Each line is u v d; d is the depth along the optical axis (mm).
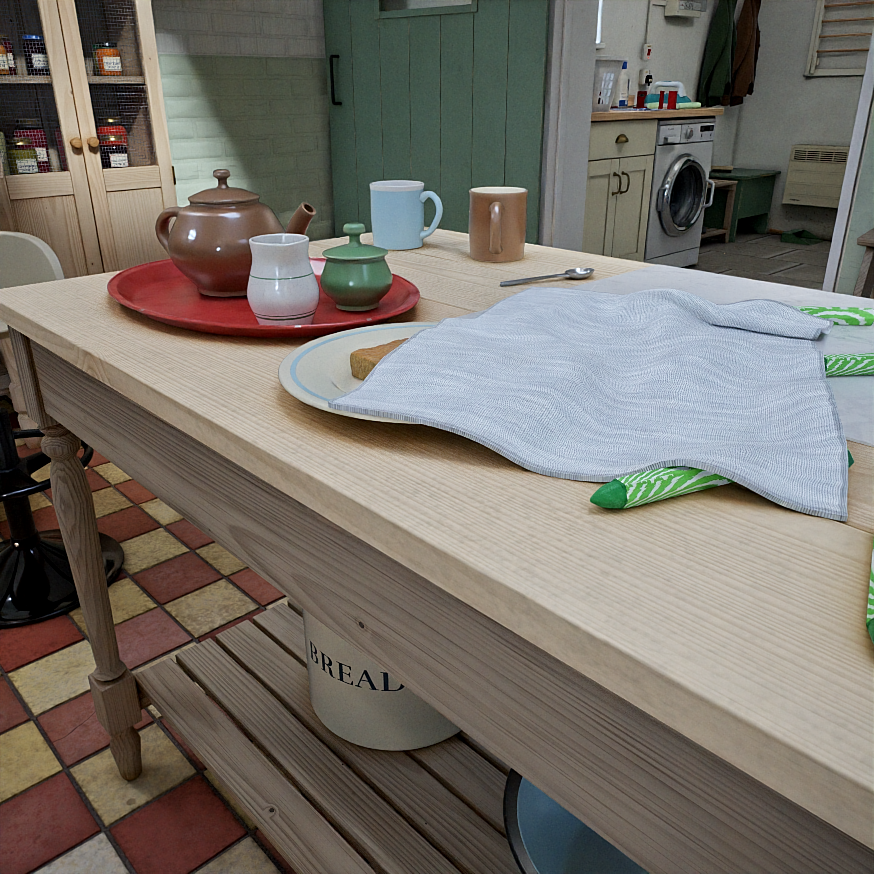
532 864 804
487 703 456
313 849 936
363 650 547
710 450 475
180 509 727
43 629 1596
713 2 5184
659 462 461
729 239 5583
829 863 314
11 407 2728
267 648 1275
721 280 974
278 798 1004
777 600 368
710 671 323
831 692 311
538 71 2760
